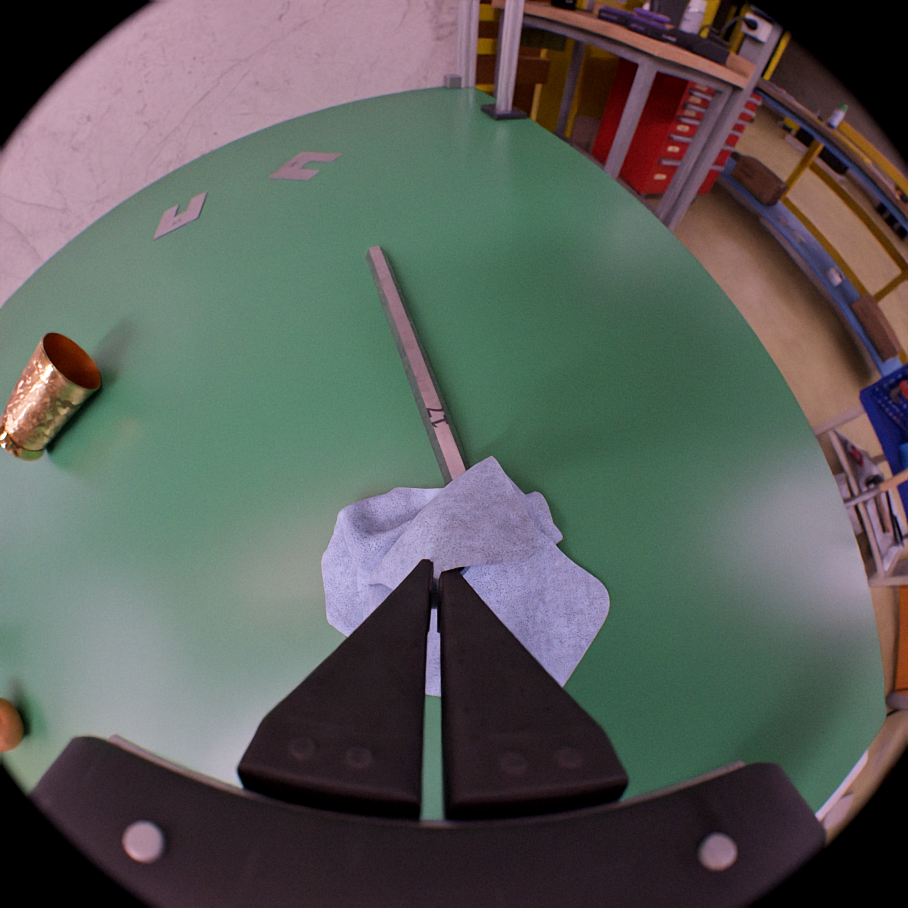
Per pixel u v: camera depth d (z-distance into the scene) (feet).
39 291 1.092
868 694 0.519
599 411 0.826
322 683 0.197
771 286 4.321
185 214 1.130
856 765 0.429
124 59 0.566
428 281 0.947
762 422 0.828
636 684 0.629
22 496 0.729
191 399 0.835
